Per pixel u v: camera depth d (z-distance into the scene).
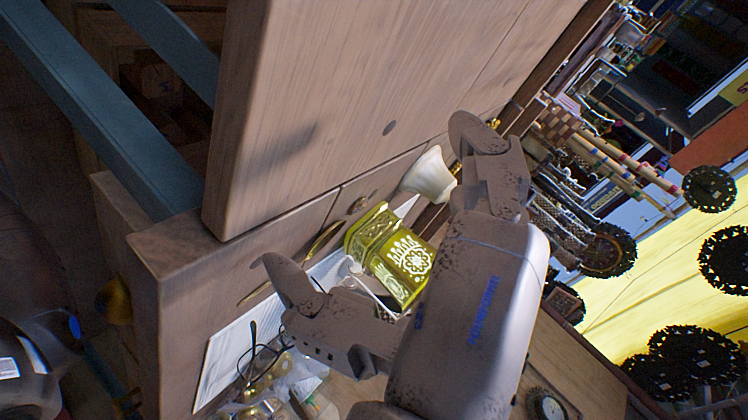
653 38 6.394
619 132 9.113
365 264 0.486
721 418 2.747
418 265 0.444
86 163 0.792
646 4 6.181
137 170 0.291
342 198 0.351
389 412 0.104
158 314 0.244
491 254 0.124
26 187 0.773
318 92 0.193
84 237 0.992
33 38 0.335
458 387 0.107
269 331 0.533
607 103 7.491
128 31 0.541
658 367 2.416
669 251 4.317
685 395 2.388
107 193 0.311
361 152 0.302
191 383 0.427
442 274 0.125
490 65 0.403
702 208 2.911
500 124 0.695
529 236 0.127
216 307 0.309
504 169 0.159
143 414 0.775
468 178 0.164
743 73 5.698
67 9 0.542
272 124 0.183
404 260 0.446
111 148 0.302
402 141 0.363
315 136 0.225
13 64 0.607
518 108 0.665
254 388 0.661
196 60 0.249
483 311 0.113
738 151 4.478
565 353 2.453
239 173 0.193
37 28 0.345
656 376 2.448
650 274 4.282
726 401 2.260
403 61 0.240
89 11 0.534
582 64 2.028
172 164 0.309
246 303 0.364
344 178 0.316
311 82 0.182
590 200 7.746
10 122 0.664
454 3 0.235
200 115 0.975
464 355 0.110
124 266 0.367
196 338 0.328
